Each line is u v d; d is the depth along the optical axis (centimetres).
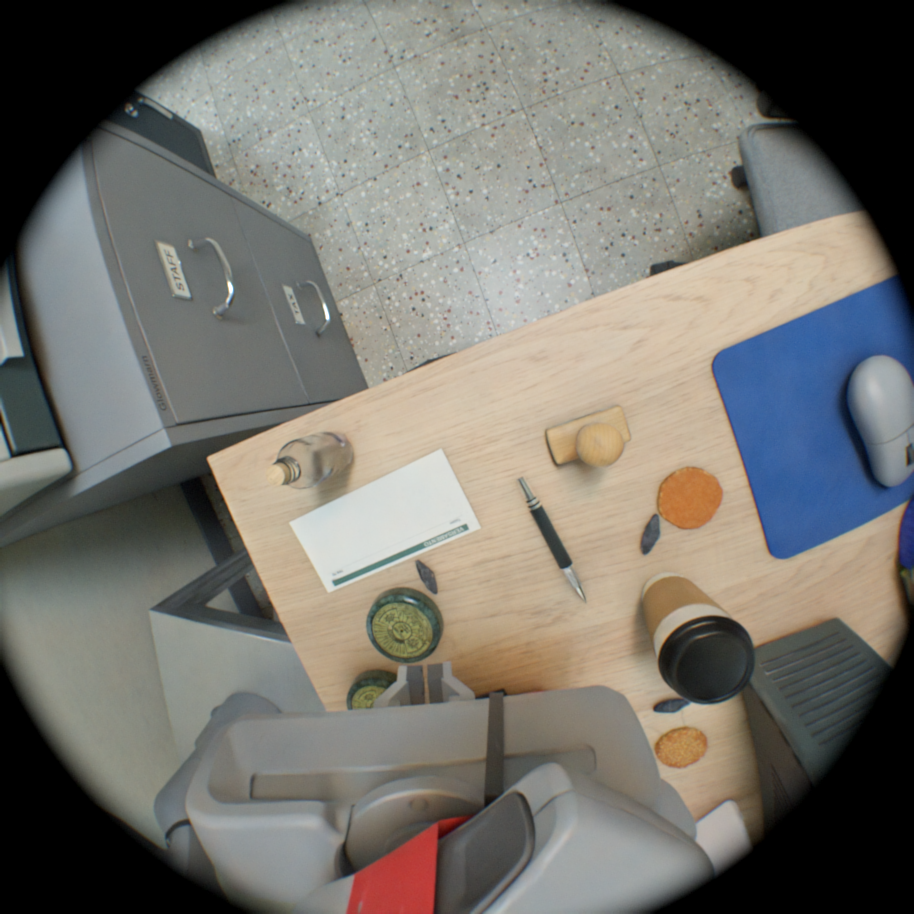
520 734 17.8
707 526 34.8
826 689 27.5
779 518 33.3
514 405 35.4
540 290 101.4
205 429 51.1
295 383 76.3
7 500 43.5
